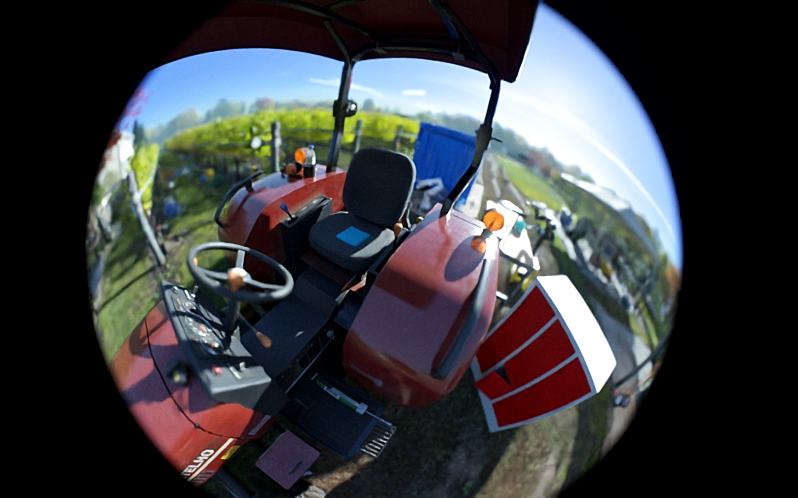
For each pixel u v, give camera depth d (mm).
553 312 896
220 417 266
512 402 1018
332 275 1150
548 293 964
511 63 526
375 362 637
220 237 981
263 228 959
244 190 1025
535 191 12147
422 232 875
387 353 619
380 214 1195
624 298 2864
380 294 669
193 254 403
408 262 726
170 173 3752
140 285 1268
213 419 242
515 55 407
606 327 2134
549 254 3951
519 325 1179
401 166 1042
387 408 1302
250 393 389
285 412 750
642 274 3189
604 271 3265
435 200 3270
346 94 1090
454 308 616
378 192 1169
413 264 721
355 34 704
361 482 740
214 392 257
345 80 995
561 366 723
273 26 367
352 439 712
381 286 677
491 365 1388
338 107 1117
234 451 301
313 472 739
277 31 418
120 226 1762
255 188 1039
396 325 633
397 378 616
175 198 3285
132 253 1528
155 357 220
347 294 1090
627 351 1493
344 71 946
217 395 265
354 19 503
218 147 4113
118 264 1152
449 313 610
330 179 1292
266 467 366
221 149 3780
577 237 5146
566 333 761
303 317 987
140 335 232
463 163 2837
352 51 888
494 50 525
